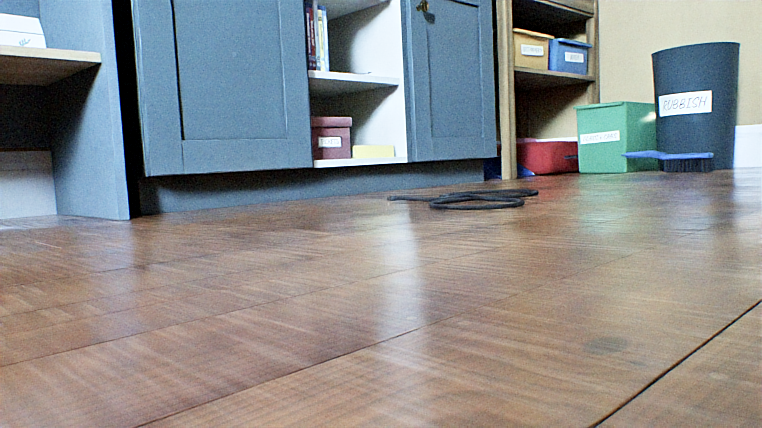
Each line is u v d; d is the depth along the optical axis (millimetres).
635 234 610
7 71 1156
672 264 445
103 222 1095
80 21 1173
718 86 2003
